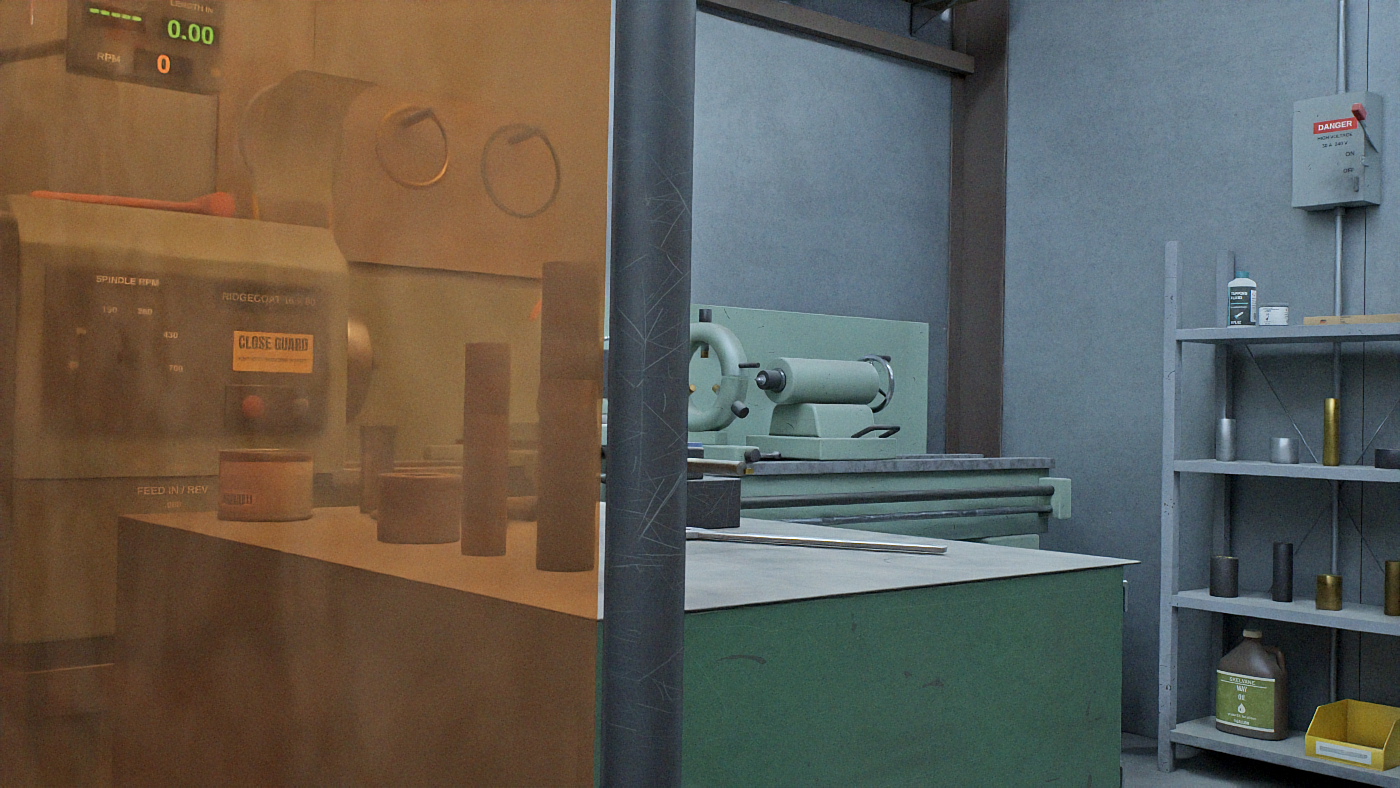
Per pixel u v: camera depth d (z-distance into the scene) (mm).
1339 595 3659
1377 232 3829
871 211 4696
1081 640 979
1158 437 4323
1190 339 3882
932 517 3805
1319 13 3967
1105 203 4486
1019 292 4733
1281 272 4034
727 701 761
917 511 3846
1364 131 3760
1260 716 3807
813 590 824
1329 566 3909
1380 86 3832
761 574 898
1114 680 1006
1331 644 3859
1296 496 3985
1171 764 3907
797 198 4467
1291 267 4012
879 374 4486
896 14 4781
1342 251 3871
